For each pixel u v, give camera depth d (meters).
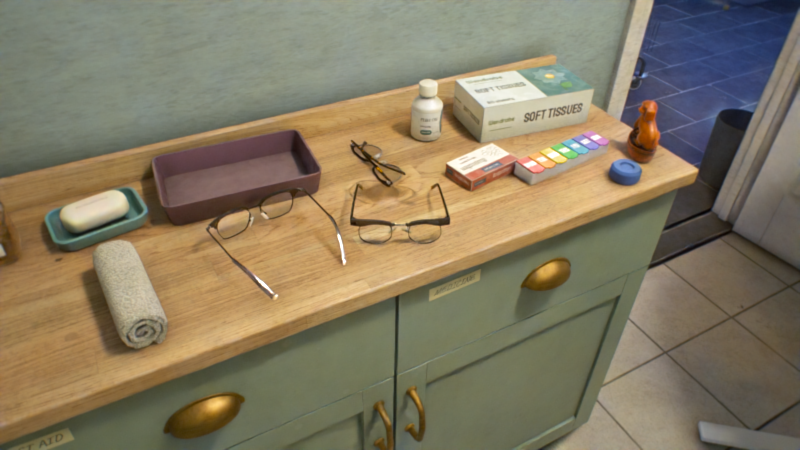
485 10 1.110
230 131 0.955
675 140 2.747
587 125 1.096
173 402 0.714
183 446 0.770
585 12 1.237
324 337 0.783
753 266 2.074
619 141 1.054
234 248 0.807
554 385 1.262
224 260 0.787
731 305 1.924
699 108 3.006
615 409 1.608
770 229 2.092
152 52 0.863
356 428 0.969
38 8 0.762
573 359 1.234
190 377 0.704
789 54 1.892
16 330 0.685
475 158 0.958
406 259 0.797
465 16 1.096
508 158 0.960
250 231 0.835
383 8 1.004
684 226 2.244
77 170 0.869
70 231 0.797
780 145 1.962
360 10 0.986
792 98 1.923
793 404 1.633
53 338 0.678
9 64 0.782
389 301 0.807
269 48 0.946
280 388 0.799
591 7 1.237
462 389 1.070
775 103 1.966
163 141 0.948
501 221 0.866
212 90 0.940
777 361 1.747
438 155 1.003
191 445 0.776
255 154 0.974
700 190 2.435
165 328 0.670
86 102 0.857
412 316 0.853
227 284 0.752
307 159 0.944
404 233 0.840
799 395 1.654
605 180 0.956
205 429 0.730
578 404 1.391
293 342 0.759
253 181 0.925
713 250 2.137
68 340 0.676
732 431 1.519
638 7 1.281
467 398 1.100
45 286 0.742
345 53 1.018
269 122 0.981
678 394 1.650
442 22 1.078
